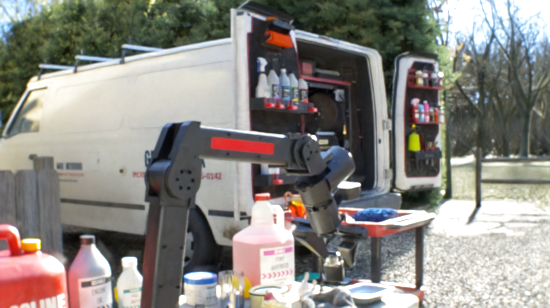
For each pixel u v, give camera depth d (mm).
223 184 4781
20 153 6779
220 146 956
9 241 1143
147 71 5538
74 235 8250
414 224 2447
